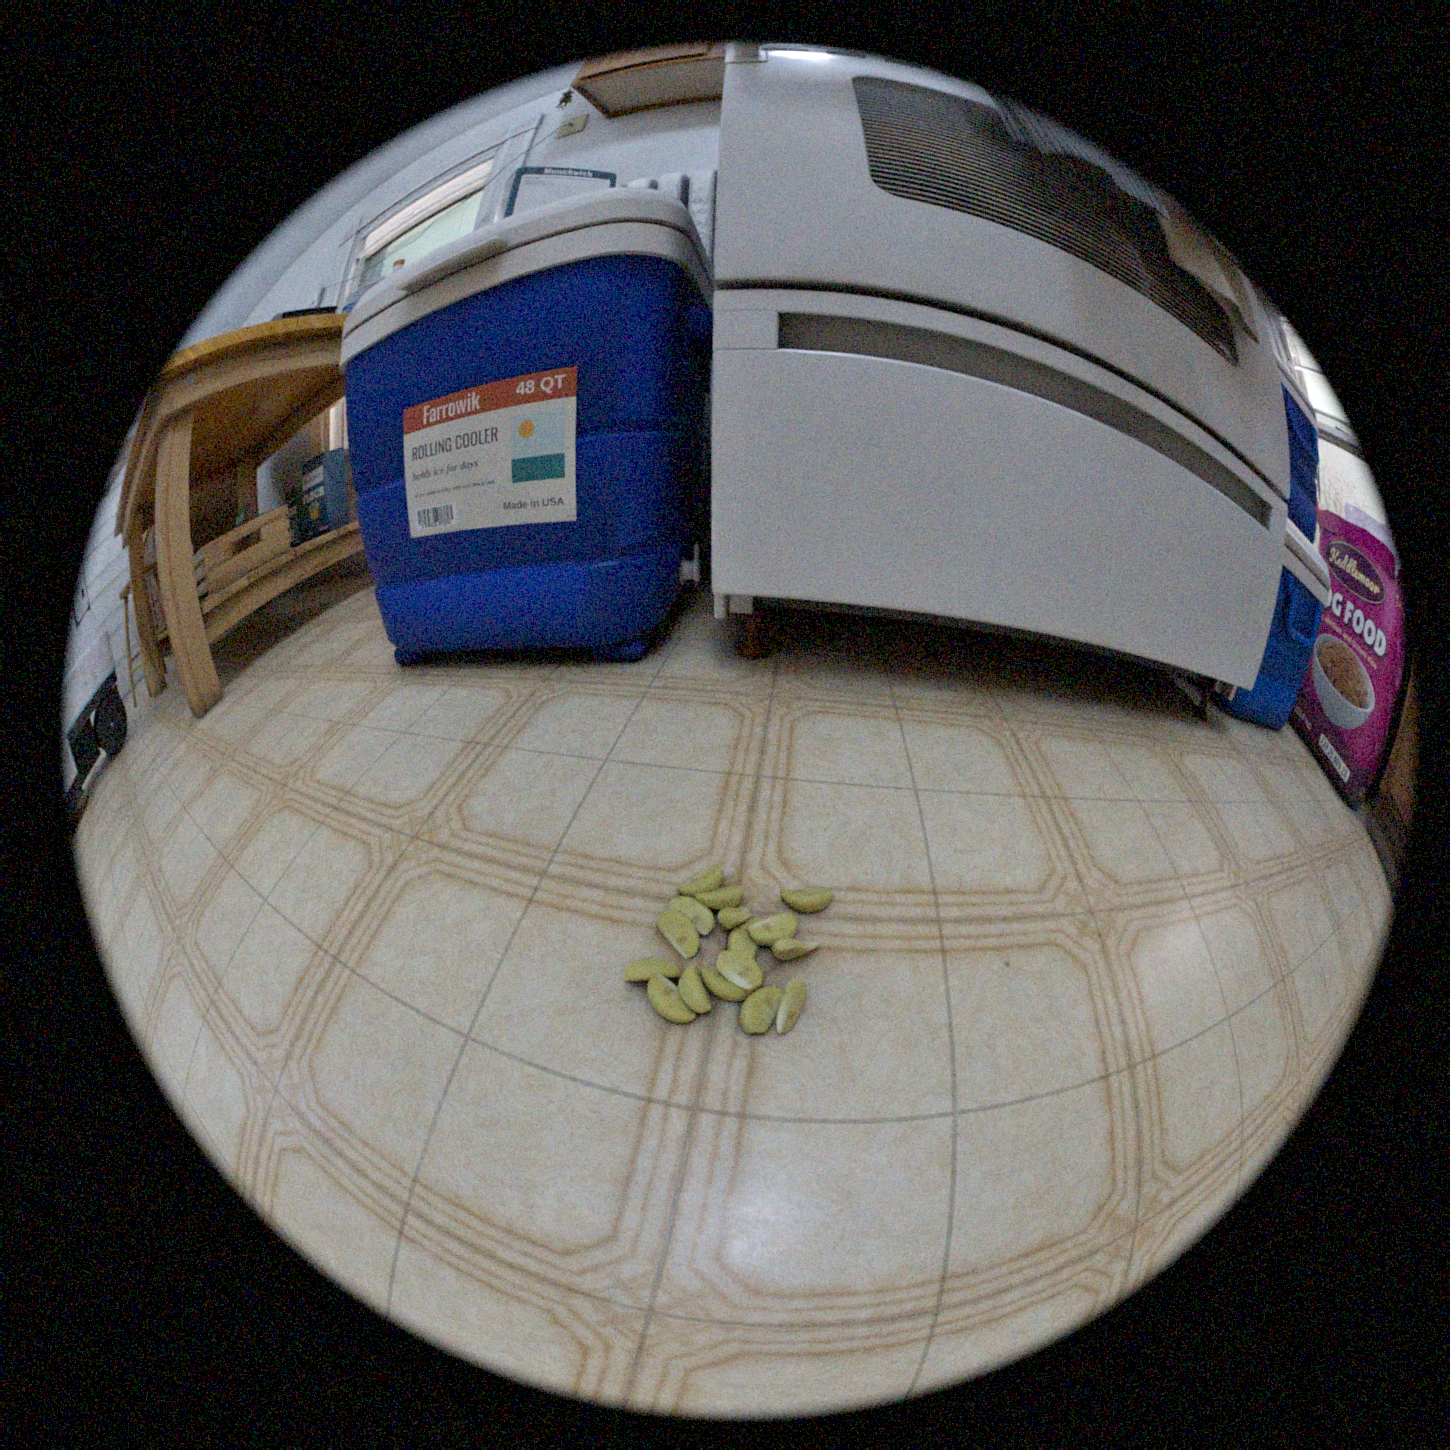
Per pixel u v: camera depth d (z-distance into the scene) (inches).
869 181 6.35
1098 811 12.07
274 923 7.17
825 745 15.08
